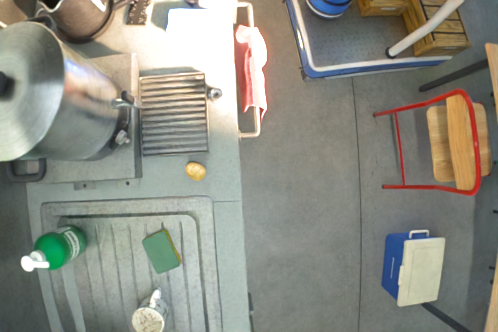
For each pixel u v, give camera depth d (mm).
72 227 809
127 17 827
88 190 836
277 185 1764
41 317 796
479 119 1346
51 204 828
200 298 859
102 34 830
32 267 579
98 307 846
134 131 780
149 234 850
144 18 829
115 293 848
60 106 418
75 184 832
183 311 857
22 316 699
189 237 855
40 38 406
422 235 1671
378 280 1801
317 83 1764
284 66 1755
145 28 835
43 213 827
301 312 1783
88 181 834
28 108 401
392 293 1634
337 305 1792
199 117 843
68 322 836
